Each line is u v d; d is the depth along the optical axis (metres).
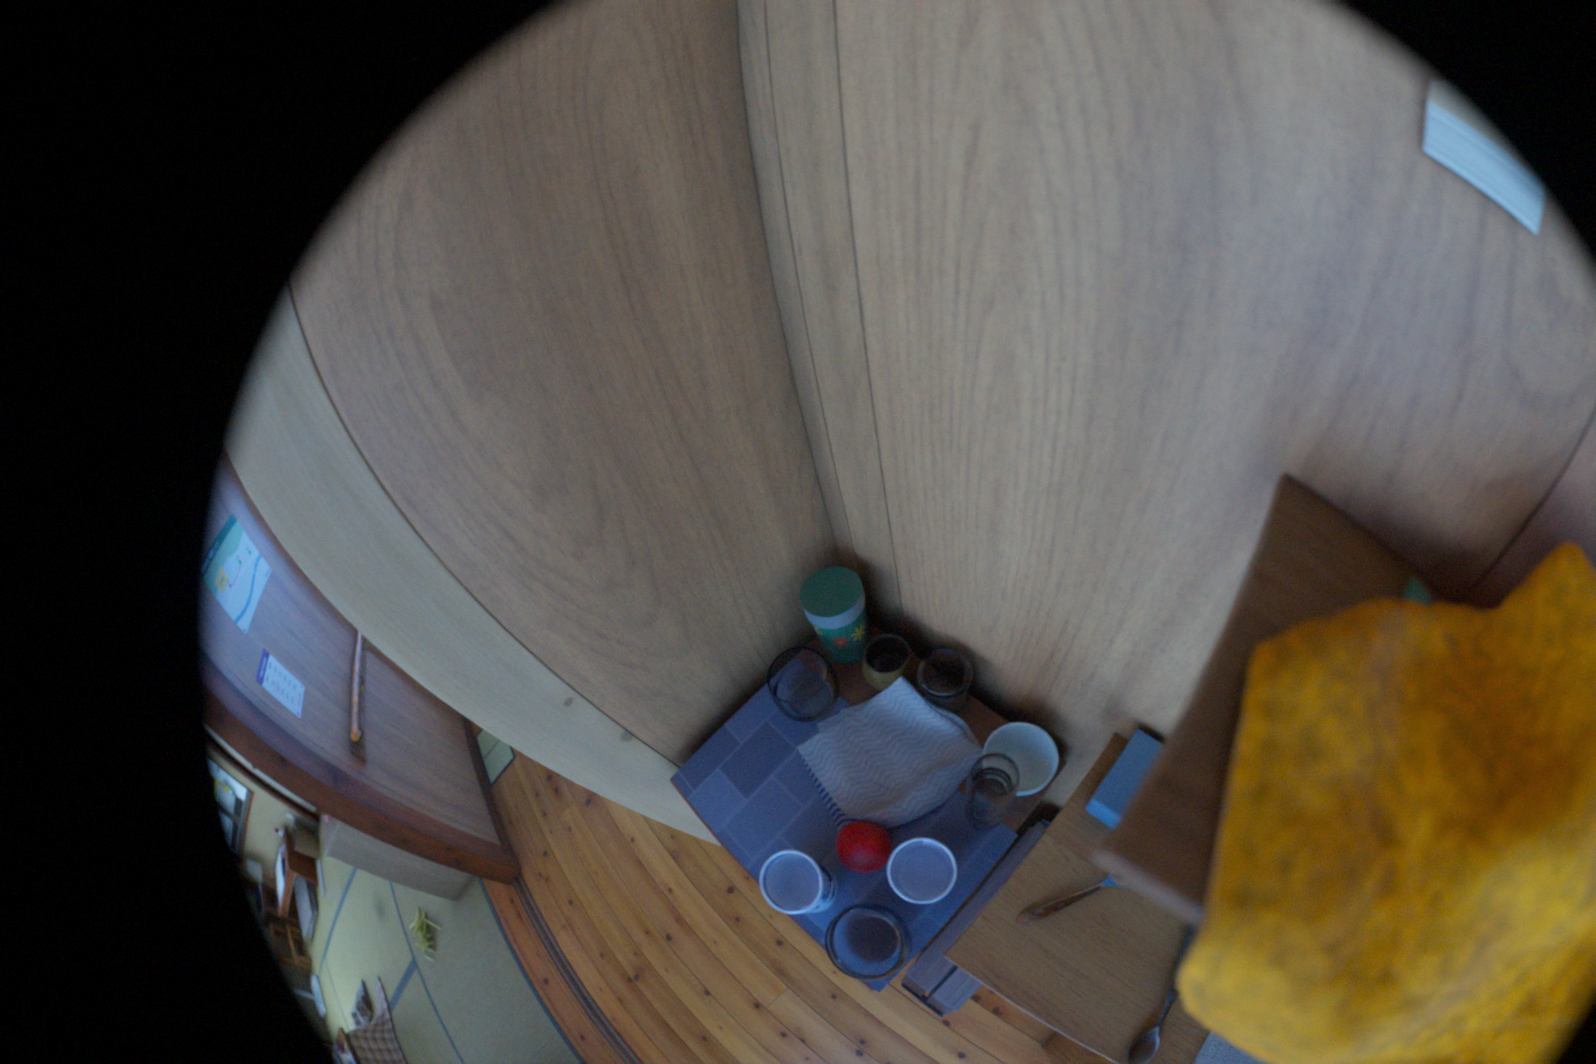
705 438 0.395
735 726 0.616
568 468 0.292
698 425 0.380
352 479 0.116
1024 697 0.596
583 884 1.116
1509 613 0.085
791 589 0.630
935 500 0.436
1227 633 0.147
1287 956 0.084
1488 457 0.101
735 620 0.570
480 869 0.918
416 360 0.126
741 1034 0.914
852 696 0.643
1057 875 0.420
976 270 0.234
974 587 0.497
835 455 0.492
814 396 0.437
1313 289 0.125
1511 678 0.078
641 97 0.116
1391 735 0.104
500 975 0.836
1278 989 0.083
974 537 0.437
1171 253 0.159
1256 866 0.097
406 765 0.785
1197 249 0.149
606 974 0.954
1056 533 0.362
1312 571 0.163
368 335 0.076
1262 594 0.156
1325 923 0.083
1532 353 0.050
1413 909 0.069
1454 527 0.136
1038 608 0.447
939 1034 0.950
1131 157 0.128
